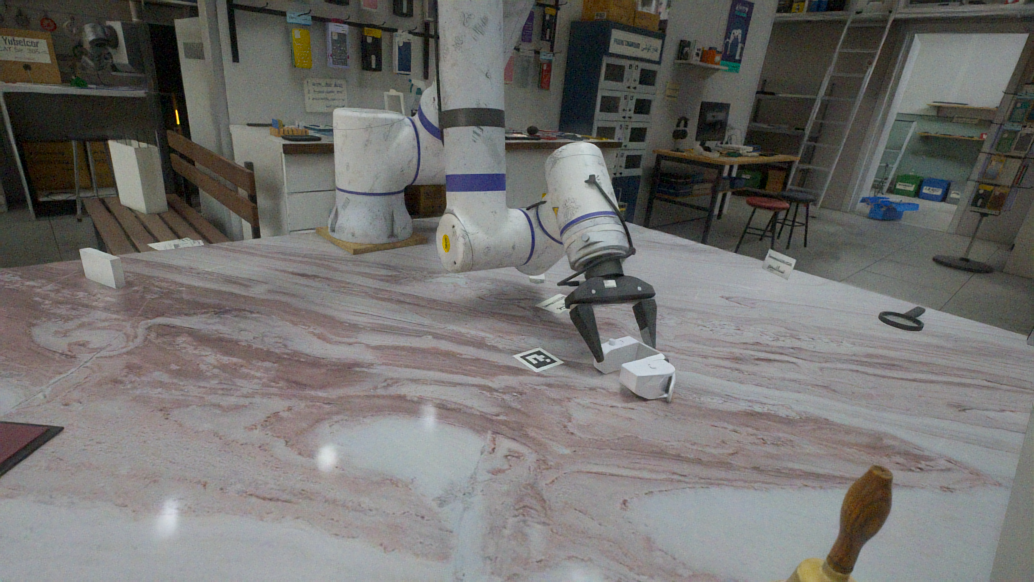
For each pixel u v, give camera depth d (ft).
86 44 9.872
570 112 11.381
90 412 1.893
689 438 2.043
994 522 1.745
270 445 1.807
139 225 7.264
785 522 1.668
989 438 2.217
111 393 2.008
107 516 1.475
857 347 2.982
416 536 1.498
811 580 1.251
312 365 2.318
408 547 1.461
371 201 3.824
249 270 3.323
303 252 3.734
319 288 3.142
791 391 2.451
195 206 11.208
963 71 26.094
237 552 1.401
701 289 3.693
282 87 7.640
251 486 1.624
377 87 8.605
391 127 3.706
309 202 6.472
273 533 1.468
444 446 1.878
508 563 1.439
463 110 2.537
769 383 2.506
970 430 2.263
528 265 3.095
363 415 2.009
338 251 3.819
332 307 2.905
